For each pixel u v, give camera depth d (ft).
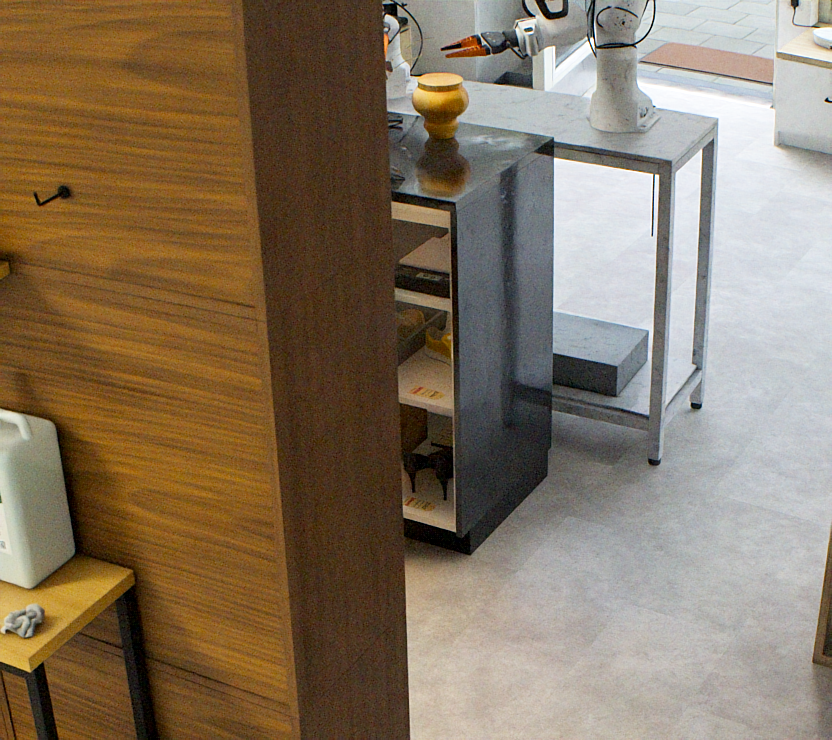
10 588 8.812
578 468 15.242
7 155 7.662
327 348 7.952
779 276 18.559
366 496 8.766
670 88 24.354
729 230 19.684
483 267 12.697
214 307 7.530
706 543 14.175
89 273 7.837
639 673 12.797
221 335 7.626
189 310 7.622
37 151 7.548
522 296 13.481
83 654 9.591
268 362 7.553
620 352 15.285
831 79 21.091
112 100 7.135
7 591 8.791
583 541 14.276
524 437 14.383
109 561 8.990
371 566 9.062
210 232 7.299
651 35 26.946
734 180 21.087
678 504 14.686
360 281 8.023
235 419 7.888
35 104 7.381
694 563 13.943
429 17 24.064
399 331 13.849
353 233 7.823
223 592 8.639
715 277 18.554
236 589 8.573
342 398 8.228
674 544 14.182
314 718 9.021
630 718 12.378
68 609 8.625
